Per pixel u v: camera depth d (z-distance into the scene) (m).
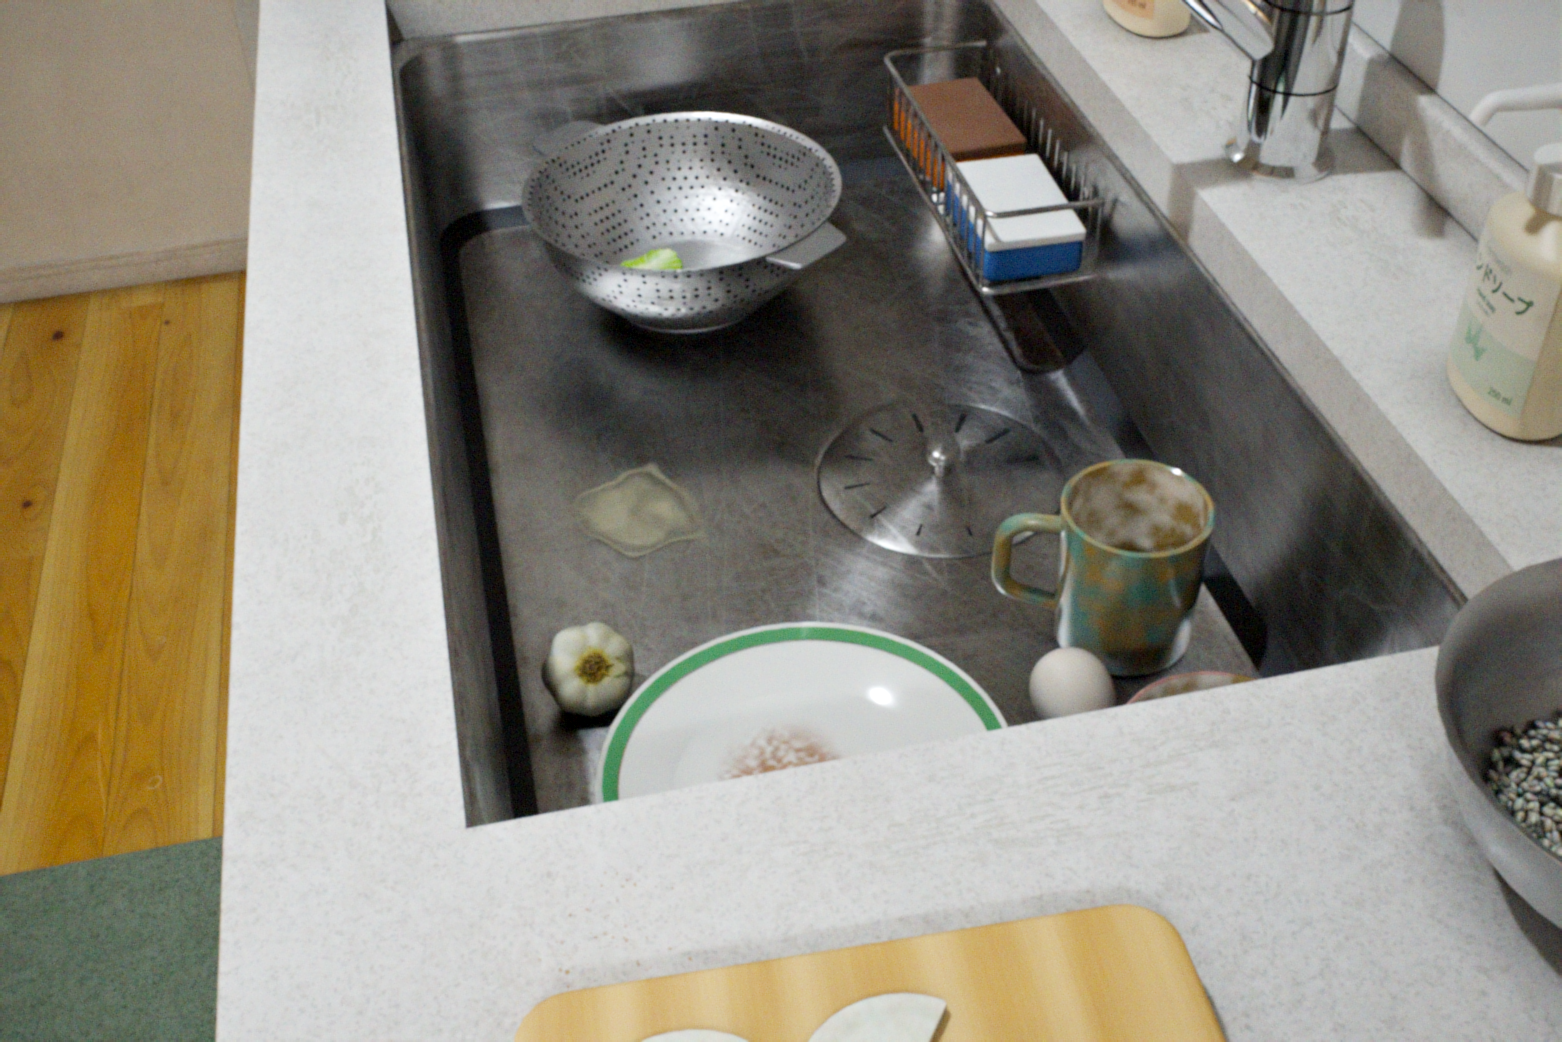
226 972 0.547
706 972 0.515
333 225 0.916
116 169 2.370
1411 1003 0.528
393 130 1.001
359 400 0.790
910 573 0.968
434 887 0.572
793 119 1.285
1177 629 0.882
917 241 1.249
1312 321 0.823
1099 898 0.562
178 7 2.247
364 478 0.745
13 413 2.240
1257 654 0.901
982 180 1.108
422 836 0.589
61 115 2.304
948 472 1.033
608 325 1.172
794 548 0.987
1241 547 0.928
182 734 1.785
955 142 1.149
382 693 0.643
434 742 0.623
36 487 2.116
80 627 1.916
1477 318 0.742
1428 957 0.541
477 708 0.746
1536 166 0.693
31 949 1.571
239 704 0.640
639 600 0.955
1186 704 0.629
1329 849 0.575
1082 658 0.850
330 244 0.901
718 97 1.260
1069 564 0.872
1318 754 0.608
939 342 1.147
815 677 0.891
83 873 1.639
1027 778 0.603
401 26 1.176
